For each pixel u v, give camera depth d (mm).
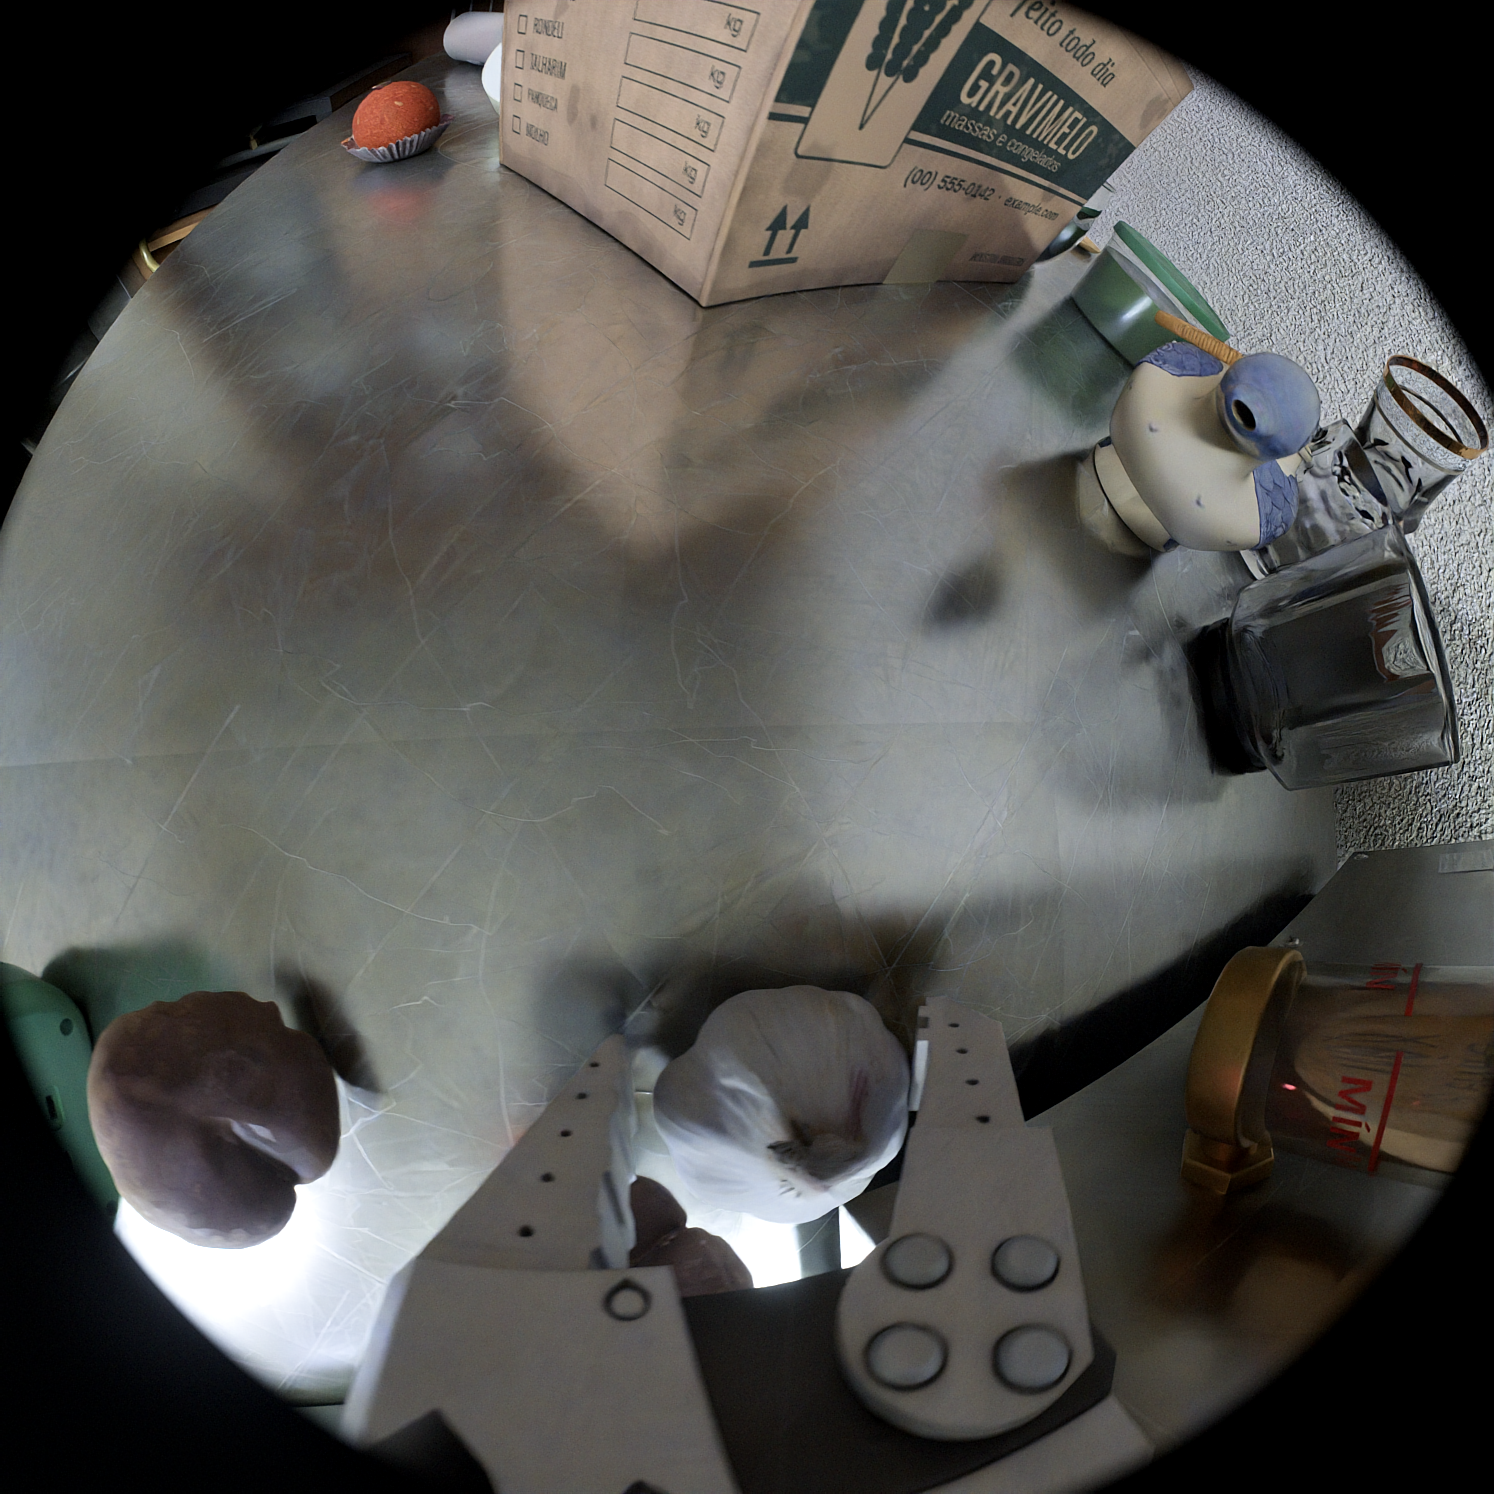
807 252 134
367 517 98
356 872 87
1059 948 139
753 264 129
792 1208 65
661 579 119
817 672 127
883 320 167
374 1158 74
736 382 137
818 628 129
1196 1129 59
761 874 115
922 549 145
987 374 181
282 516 89
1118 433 166
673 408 128
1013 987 131
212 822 75
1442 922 90
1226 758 192
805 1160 58
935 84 66
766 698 122
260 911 77
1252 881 190
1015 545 160
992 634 148
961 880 131
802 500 135
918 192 119
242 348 84
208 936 70
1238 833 189
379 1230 69
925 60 56
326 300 96
